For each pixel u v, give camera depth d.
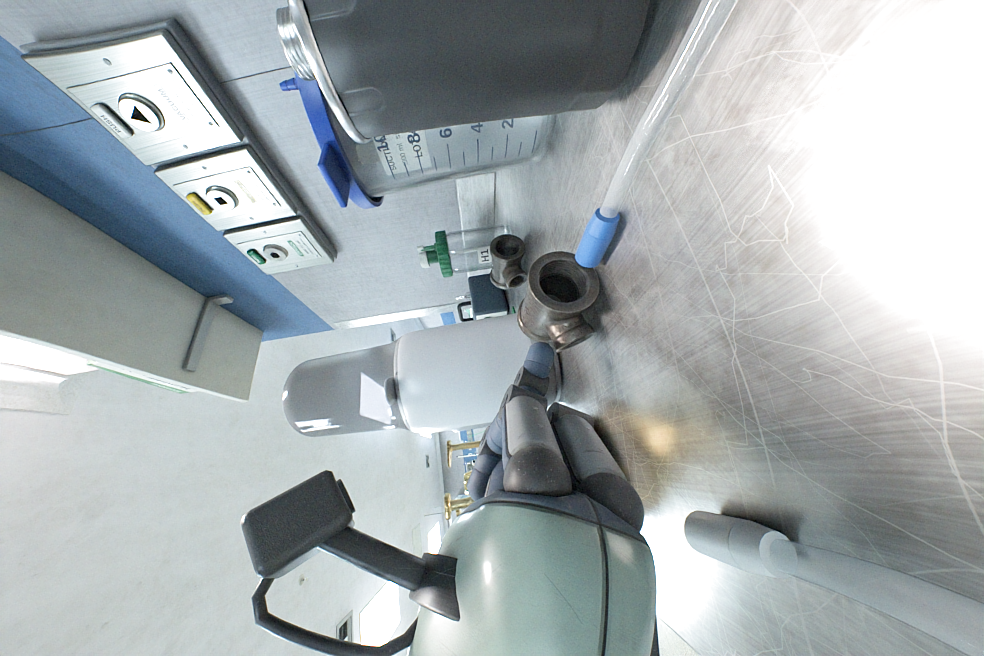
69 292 0.356
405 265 0.642
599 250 0.145
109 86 0.238
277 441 1.974
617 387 0.166
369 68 0.081
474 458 7.920
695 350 0.100
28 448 0.753
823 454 0.059
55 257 0.343
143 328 0.461
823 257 0.055
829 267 0.054
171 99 0.262
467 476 0.208
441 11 0.072
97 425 0.943
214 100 0.279
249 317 0.716
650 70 0.094
